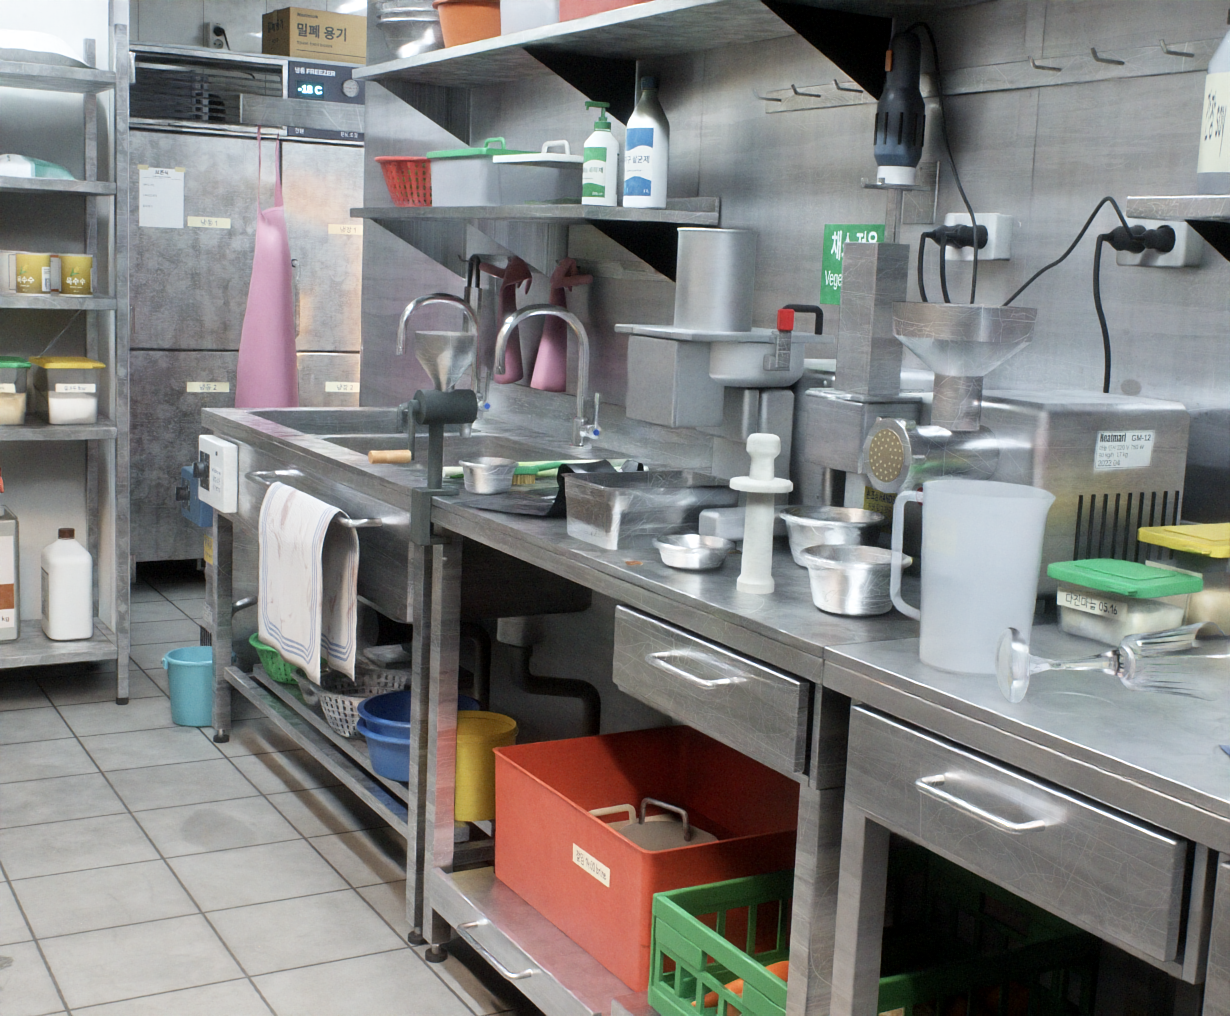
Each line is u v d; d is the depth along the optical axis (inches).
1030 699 62.23
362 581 120.40
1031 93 93.32
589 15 115.10
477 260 158.21
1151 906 53.78
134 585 230.71
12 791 143.51
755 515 79.62
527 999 107.96
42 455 180.71
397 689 143.51
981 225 95.29
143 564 245.82
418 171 150.22
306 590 119.95
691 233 91.97
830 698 71.15
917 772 64.10
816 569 75.57
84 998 105.22
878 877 69.86
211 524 169.16
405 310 151.28
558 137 145.11
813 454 88.18
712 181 123.25
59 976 108.18
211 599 173.50
